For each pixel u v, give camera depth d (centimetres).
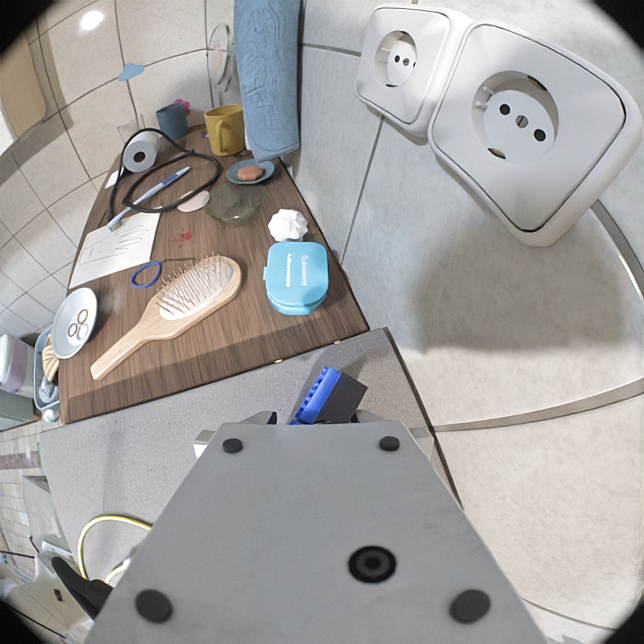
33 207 29.4
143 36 14.1
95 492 11.3
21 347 51.5
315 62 15.0
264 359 22.5
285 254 24.1
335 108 16.4
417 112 8.4
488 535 12.1
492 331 10.8
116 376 19.4
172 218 28.7
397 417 17.8
